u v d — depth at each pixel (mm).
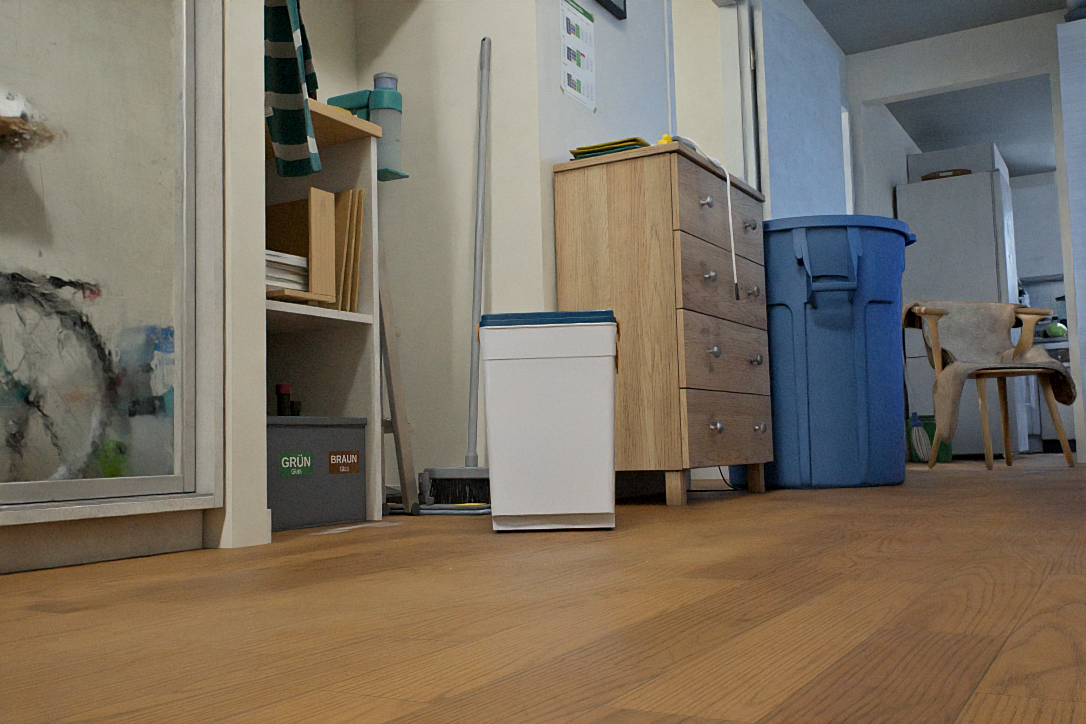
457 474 2624
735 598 1018
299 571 1362
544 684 673
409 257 2947
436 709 616
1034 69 5496
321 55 2958
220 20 1805
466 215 2854
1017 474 3944
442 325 2874
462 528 2022
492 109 2831
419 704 629
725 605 977
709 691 641
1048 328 8261
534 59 2772
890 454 3262
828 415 3205
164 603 1100
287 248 2447
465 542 1715
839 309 3222
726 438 2776
